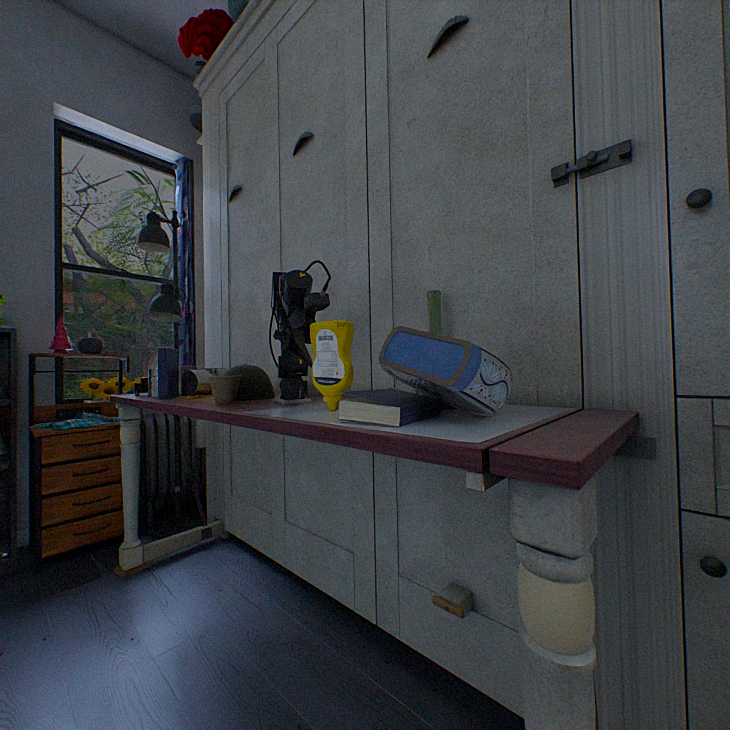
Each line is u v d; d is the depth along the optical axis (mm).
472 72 892
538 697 374
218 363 1853
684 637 666
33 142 1848
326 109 1274
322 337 744
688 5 612
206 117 1954
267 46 1529
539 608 370
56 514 1574
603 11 696
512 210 824
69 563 1600
